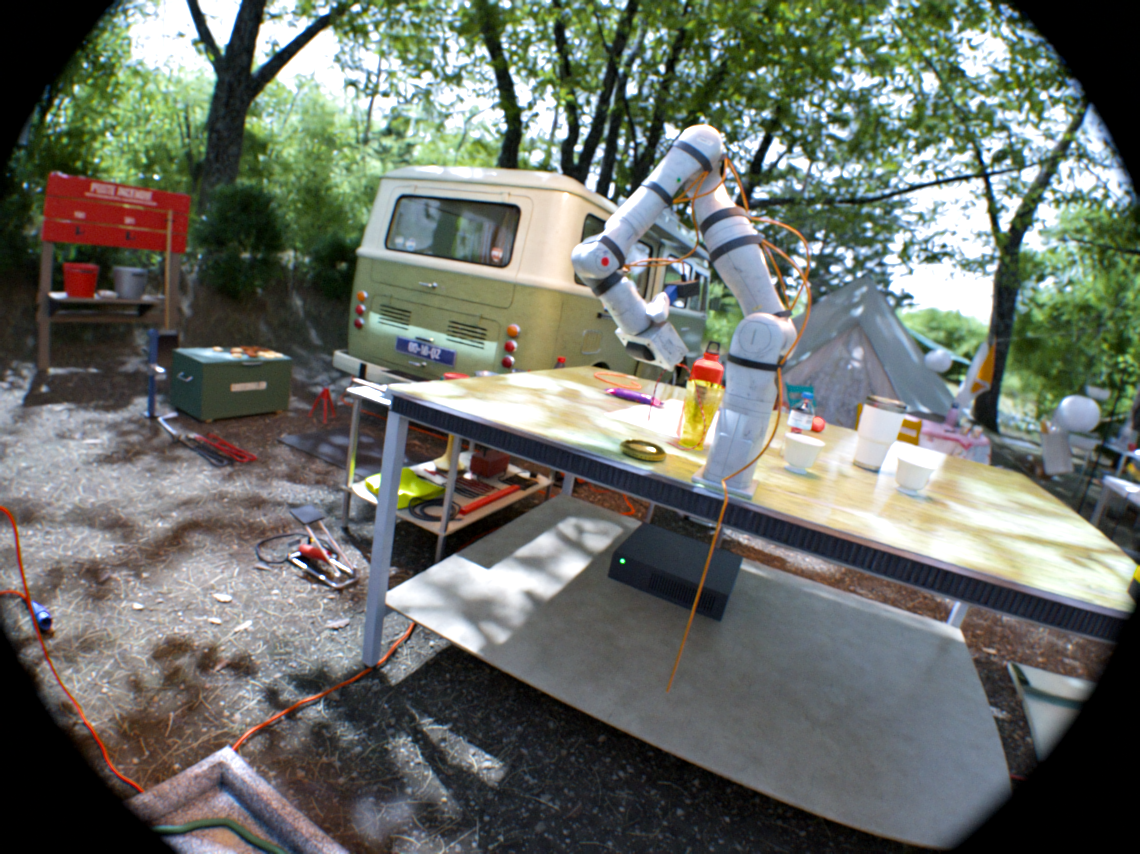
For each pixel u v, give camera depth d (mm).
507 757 1259
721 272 999
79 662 1175
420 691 1418
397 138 20286
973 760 1121
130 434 2694
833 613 1802
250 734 1140
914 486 1155
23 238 3716
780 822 1157
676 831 1111
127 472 2268
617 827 1103
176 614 1483
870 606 1890
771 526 888
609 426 1302
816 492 1060
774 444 1449
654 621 1590
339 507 2417
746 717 1230
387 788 1100
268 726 1187
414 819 1037
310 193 13784
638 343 1112
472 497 2304
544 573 1754
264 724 1174
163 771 972
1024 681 1821
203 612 1525
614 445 1136
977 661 1984
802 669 1454
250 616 1564
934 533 924
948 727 1251
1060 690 1665
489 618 1461
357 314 3726
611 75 9413
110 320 3797
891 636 1695
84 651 1222
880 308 8124
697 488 960
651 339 1050
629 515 2949
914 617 1847
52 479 2029
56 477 2055
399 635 1640
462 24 7347
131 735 1016
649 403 1673
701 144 991
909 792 1021
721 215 976
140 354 4319
